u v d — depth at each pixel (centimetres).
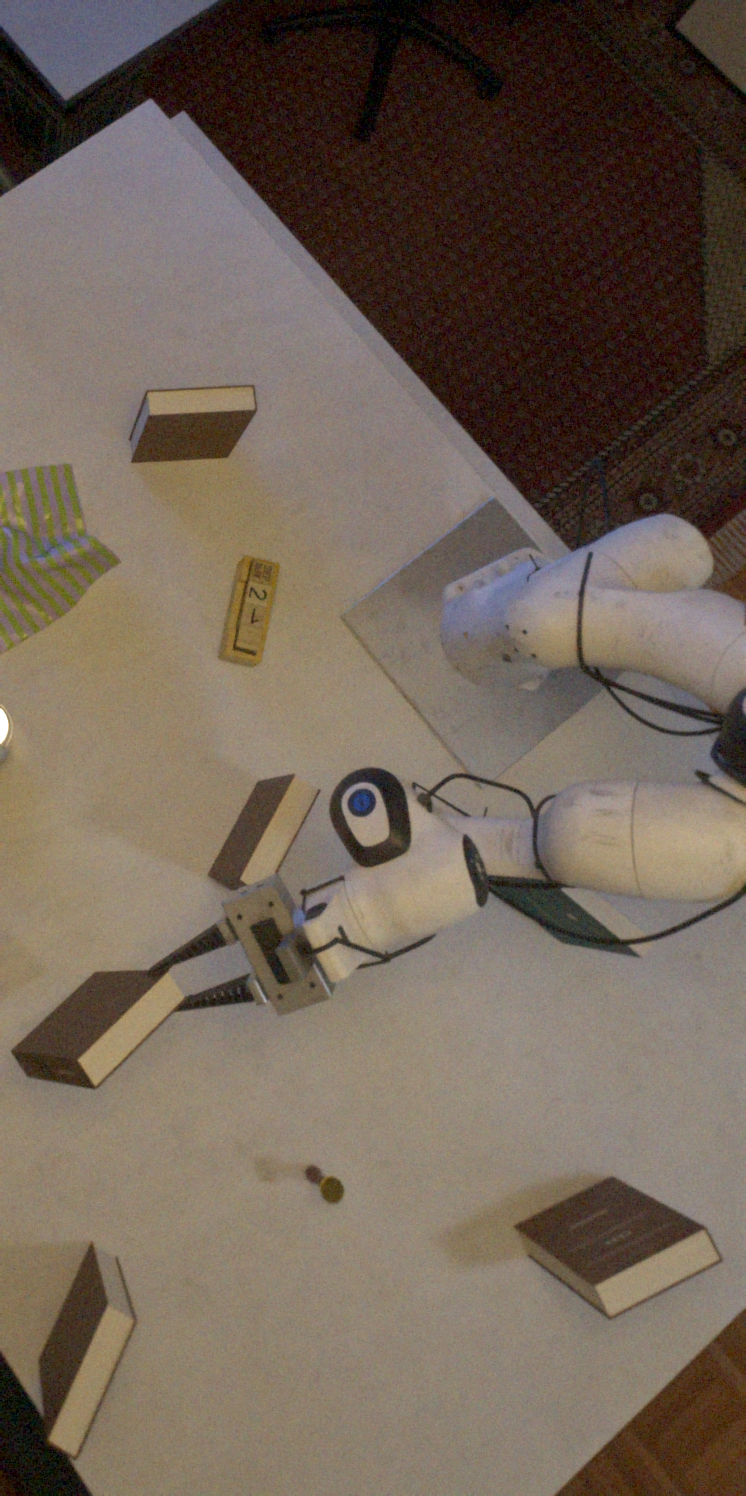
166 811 162.6
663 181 282.9
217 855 161.1
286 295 183.8
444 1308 146.8
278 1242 148.6
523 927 159.0
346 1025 155.5
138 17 206.0
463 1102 153.1
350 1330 146.1
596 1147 151.8
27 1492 192.6
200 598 170.7
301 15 281.9
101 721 165.9
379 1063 154.3
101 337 181.6
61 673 167.6
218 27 293.4
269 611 165.1
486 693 166.1
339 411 178.7
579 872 110.0
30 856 160.9
